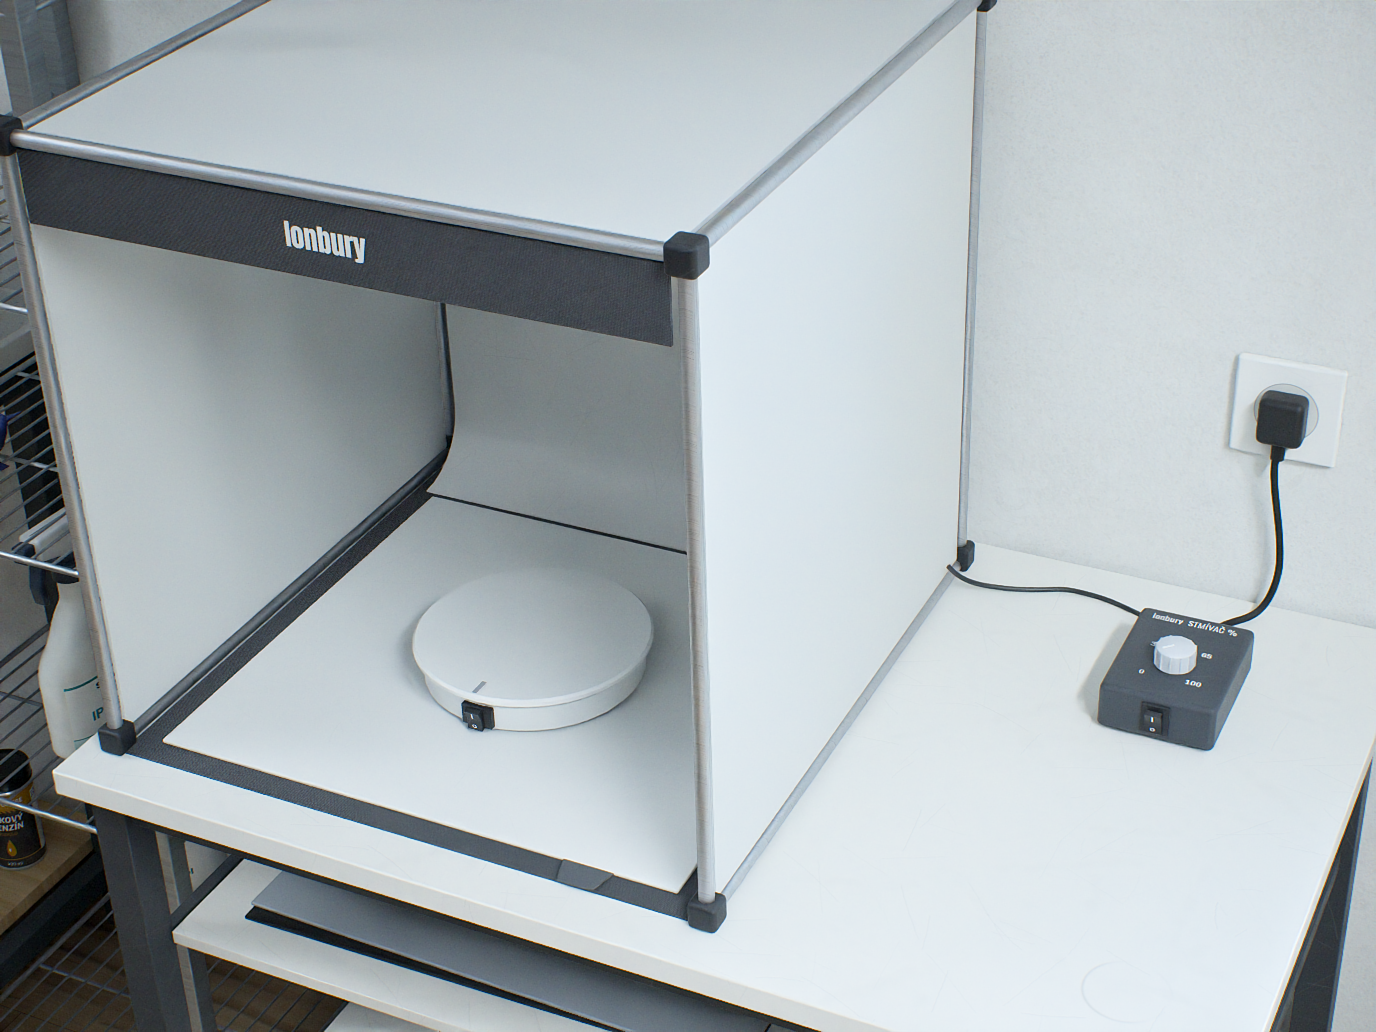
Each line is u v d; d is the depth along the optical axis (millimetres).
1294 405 1783
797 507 1579
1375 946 2032
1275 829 1656
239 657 1878
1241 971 1531
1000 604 1918
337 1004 2615
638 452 2044
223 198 1464
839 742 1760
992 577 1953
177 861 2048
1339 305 1762
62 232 1597
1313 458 1822
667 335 1363
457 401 2111
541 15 1698
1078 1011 1503
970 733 1765
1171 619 1815
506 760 1742
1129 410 1885
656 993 1775
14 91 1682
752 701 1576
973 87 1742
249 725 1790
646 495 2042
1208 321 1816
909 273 1694
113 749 1768
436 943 1832
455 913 1630
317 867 1673
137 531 1744
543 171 1442
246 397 1838
